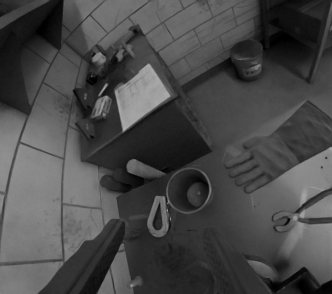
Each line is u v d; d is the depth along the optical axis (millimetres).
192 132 753
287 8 868
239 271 57
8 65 366
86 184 672
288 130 348
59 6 682
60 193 537
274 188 332
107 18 956
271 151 355
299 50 1192
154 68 650
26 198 414
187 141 809
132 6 929
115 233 89
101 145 643
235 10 1071
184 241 396
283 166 327
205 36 1252
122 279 552
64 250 436
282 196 316
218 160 434
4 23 237
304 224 268
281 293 187
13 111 487
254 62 1171
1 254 278
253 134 406
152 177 714
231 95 1442
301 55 1168
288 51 1255
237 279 54
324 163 285
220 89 1531
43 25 733
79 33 983
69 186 588
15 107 492
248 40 1217
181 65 1471
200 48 1349
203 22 1136
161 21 1073
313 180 288
